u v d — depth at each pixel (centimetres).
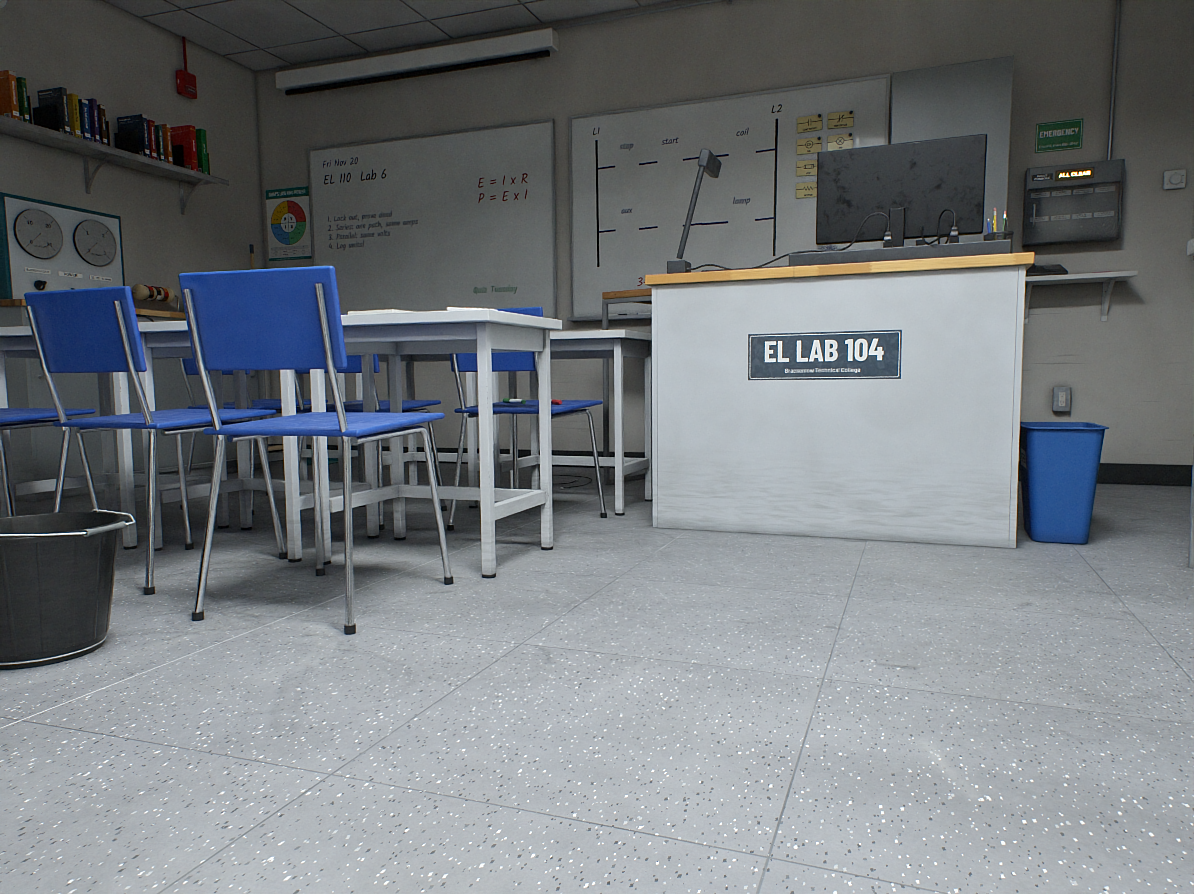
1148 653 170.1
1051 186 412.9
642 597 214.3
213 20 502.6
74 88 464.3
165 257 519.2
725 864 97.7
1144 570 240.3
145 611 207.5
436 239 545.2
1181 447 412.9
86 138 446.7
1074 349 424.9
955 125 390.1
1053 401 425.7
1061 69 417.3
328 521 256.9
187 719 141.3
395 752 127.4
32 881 97.1
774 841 102.4
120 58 489.8
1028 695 148.1
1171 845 102.0
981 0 426.8
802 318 287.8
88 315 224.5
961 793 113.9
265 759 125.9
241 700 149.1
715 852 100.1
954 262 268.1
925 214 290.0
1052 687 151.8
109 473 336.6
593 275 509.5
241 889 94.4
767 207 470.1
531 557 263.1
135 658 172.6
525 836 103.9
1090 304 420.9
